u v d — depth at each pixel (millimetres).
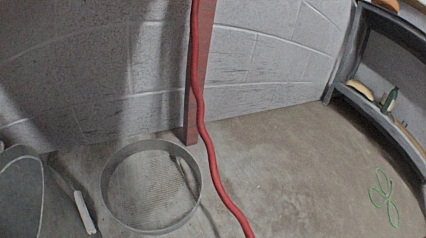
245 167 470
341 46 784
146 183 369
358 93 807
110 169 353
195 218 321
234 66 517
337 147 614
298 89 809
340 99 1245
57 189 131
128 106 423
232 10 382
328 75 915
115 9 248
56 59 227
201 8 263
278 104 797
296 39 562
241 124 644
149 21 312
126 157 416
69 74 271
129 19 282
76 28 220
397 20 299
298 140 616
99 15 236
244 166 473
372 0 481
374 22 619
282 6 431
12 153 97
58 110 298
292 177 455
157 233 256
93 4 210
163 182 384
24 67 165
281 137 615
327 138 662
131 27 297
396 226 205
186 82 390
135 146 425
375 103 784
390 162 557
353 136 726
